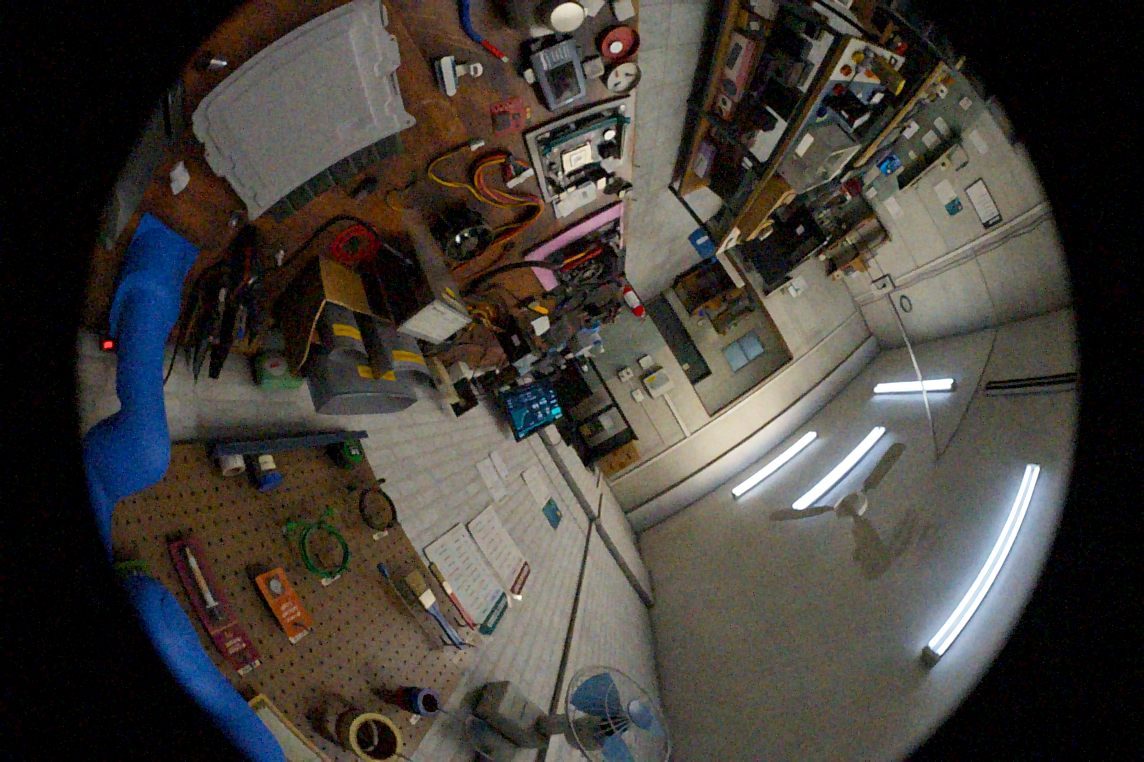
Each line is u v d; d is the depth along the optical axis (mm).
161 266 88
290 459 400
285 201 212
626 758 287
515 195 511
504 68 255
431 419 1027
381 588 433
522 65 261
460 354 1105
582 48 262
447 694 357
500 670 544
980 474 626
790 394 3506
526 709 423
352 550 429
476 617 627
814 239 1379
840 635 774
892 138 1194
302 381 482
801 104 781
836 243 2946
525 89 303
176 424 179
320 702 148
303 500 388
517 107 328
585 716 421
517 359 1028
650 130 1639
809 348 3504
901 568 794
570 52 250
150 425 73
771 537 1971
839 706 398
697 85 1302
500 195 481
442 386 932
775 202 1409
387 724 182
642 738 672
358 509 505
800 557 1542
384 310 498
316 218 296
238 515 238
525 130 380
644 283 5159
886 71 307
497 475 1268
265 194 179
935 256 1640
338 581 356
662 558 2690
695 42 934
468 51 208
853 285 3311
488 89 278
